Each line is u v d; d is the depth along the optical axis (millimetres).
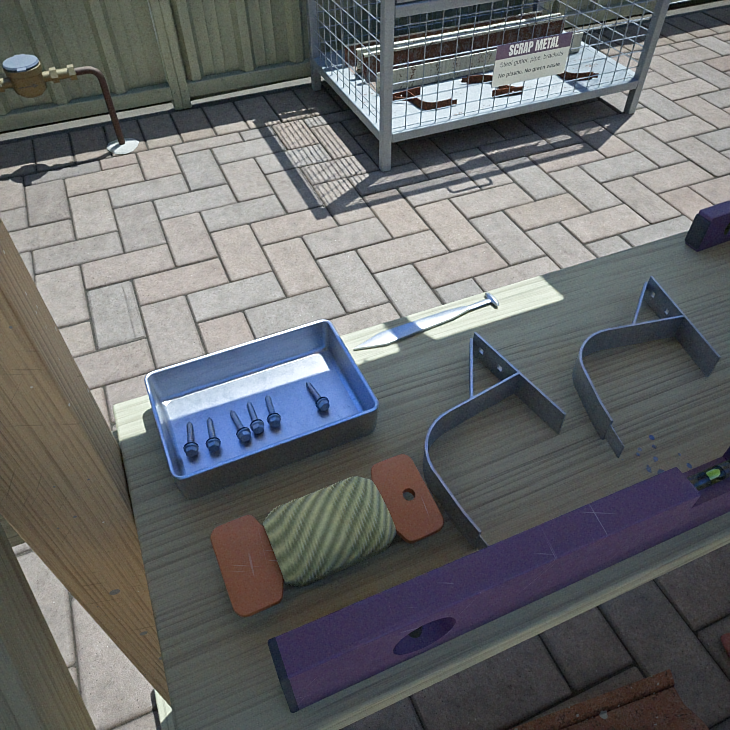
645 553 431
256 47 2227
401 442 495
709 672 964
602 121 2160
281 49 2266
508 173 1939
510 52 1827
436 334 576
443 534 442
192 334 1470
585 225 1751
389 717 926
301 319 1501
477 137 2091
